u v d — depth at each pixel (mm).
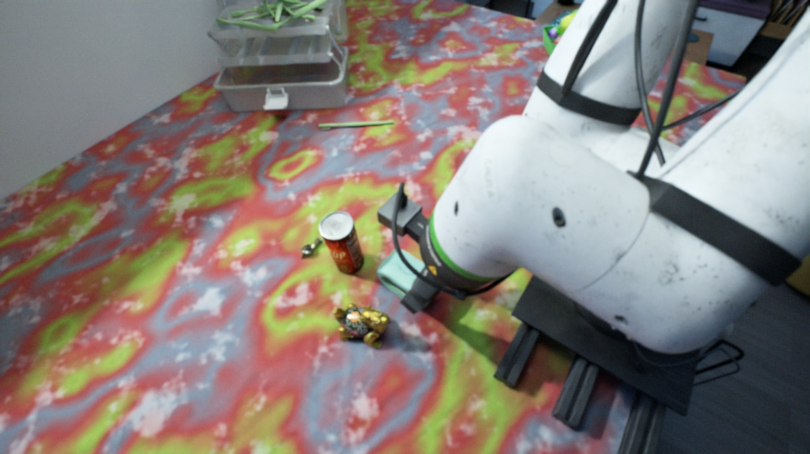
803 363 1322
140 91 889
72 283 629
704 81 923
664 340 245
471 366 522
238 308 590
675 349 250
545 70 420
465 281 348
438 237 323
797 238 204
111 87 835
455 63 1014
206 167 795
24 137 745
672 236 226
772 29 2181
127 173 793
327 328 564
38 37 695
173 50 909
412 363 528
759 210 205
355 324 524
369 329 524
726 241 212
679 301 226
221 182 765
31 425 493
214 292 609
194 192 750
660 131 234
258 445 471
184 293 610
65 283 629
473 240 275
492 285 375
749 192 208
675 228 227
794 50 215
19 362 547
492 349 536
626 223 225
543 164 227
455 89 938
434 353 535
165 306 596
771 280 214
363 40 1113
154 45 869
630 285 231
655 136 236
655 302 230
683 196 220
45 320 588
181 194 748
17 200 756
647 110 309
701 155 233
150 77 894
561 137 241
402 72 995
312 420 487
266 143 836
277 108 832
